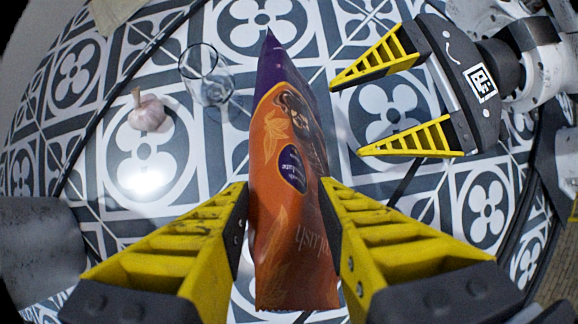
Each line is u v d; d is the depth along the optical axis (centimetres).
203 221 6.1
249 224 8.7
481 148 13.2
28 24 17.6
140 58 31.9
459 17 16.6
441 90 14.6
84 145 29.7
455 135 13.3
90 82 30.5
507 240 34.8
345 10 36.2
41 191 27.6
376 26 36.5
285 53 15.6
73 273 23.9
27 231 15.7
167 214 30.6
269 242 7.6
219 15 33.8
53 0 21.0
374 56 14.1
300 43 34.7
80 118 29.9
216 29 33.5
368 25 36.3
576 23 5.6
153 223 30.2
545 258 35.2
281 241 7.9
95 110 30.4
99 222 29.1
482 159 36.6
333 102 34.3
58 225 22.9
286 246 8.1
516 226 34.0
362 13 36.5
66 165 28.9
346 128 34.2
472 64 13.0
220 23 33.7
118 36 31.7
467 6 14.8
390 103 35.3
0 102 19.4
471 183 35.9
